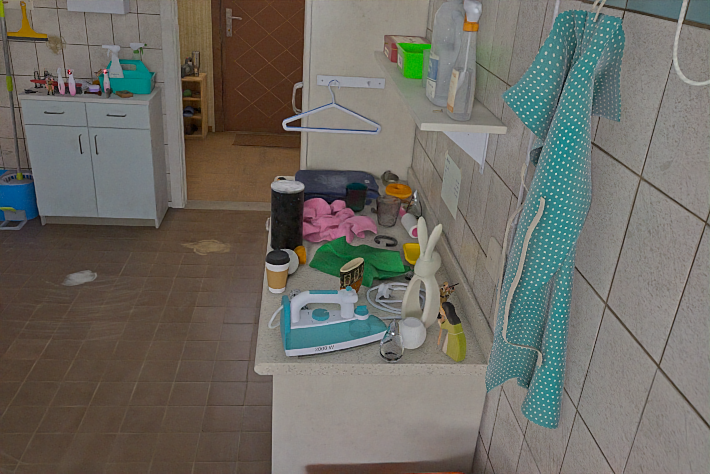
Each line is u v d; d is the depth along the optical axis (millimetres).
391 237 2049
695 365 746
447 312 1463
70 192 3888
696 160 754
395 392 1487
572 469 1060
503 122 1457
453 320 1454
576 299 1061
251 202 4545
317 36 2322
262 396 2643
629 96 909
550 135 952
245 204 4504
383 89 2426
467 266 1723
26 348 2831
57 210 3931
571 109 921
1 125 4047
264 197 4661
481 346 1517
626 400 896
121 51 3913
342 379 1458
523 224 1004
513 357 1218
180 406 2554
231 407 2569
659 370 818
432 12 2257
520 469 1294
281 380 1445
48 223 4016
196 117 5745
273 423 1497
